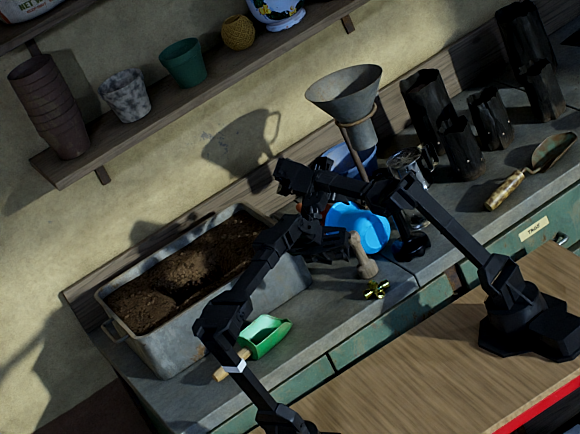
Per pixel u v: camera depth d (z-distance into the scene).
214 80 3.540
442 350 3.231
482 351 3.167
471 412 3.004
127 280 3.684
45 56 3.445
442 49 4.054
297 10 3.616
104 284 3.768
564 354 3.016
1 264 3.658
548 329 3.044
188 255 3.669
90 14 3.572
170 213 3.827
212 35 3.733
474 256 3.102
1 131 3.558
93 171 3.696
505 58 4.121
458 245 3.106
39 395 3.811
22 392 3.787
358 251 3.415
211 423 3.243
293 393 3.323
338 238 3.136
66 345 3.804
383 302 3.356
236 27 3.598
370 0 3.908
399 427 3.060
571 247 3.592
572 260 3.320
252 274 2.942
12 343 3.734
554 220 3.516
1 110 3.542
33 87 3.370
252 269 2.958
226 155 3.851
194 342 3.424
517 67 3.931
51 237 3.697
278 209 3.934
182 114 3.491
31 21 3.307
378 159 3.947
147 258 3.695
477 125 3.697
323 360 3.334
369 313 3.348
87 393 3.872
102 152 3.443
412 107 3.756
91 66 3.612
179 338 3.402
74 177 3.415
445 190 3.651
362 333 3.360
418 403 3.103
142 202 3.782
